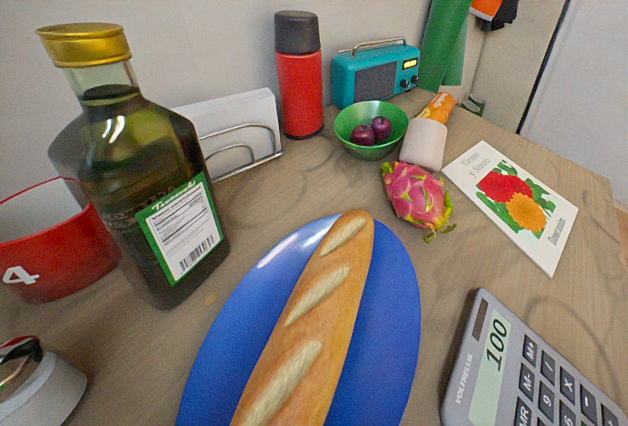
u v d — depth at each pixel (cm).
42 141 25.1
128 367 18.2
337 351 17.5
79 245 20.5
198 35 32.9
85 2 24.5
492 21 127.8
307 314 18.2
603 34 116.3
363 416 17.2
